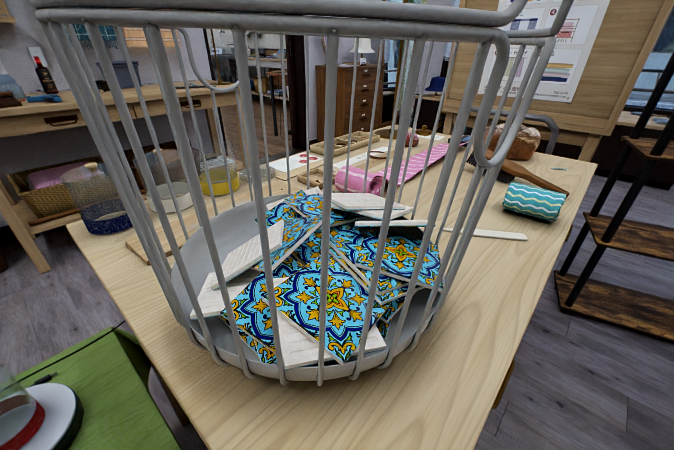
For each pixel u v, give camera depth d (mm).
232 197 507
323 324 228
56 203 1587
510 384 1090
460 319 403
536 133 901
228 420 293
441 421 294
